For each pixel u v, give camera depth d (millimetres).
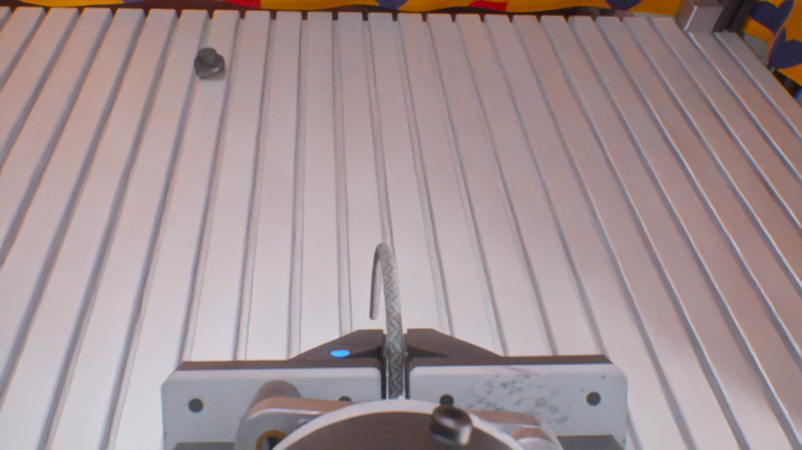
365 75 677
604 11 1289
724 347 464
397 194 552
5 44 668
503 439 89
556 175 585
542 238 528
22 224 497
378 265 251
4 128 575
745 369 452
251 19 740
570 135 629
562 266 508
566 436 116
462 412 84
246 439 97
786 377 450
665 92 696
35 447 378
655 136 638
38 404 396
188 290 466
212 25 725
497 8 797
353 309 464
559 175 586
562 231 538
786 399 438
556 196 565
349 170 569
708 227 552
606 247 537
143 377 414
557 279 498
